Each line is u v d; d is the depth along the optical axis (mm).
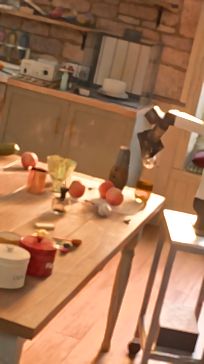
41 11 6310
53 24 6454
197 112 6279
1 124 5970
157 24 6227
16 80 5869
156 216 6443
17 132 5955
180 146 6295
